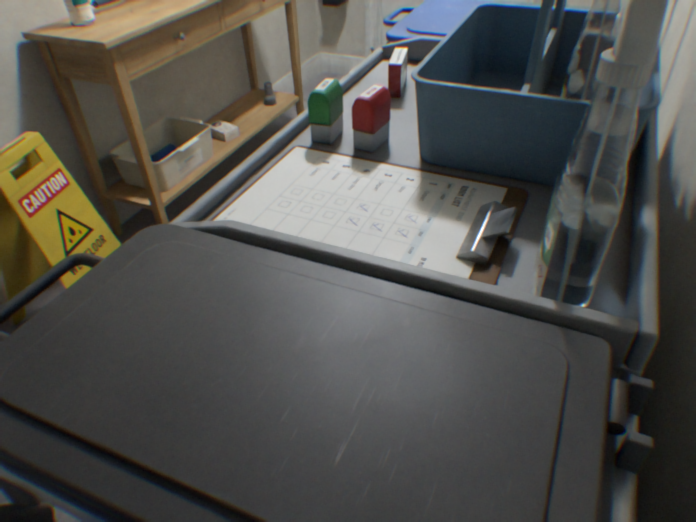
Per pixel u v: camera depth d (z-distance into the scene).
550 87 0.899
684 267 0.758
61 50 1.675
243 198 0.655
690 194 0.831
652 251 0.489
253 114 2.563
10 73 1.666
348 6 3.229
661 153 1.189
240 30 2.678
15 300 0.478
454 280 0.466
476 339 0.416
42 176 1.564
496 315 0.442
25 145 1.520
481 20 0.904
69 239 1.636
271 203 0.644
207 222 0.561
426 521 0.309
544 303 0.440
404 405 0.371
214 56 2.541
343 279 0.484
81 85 1.910
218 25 2.011
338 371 0.396
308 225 0.606
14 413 0.381
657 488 0.630
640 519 0.666
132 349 0.419
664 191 1.045
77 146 1.955
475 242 0.551
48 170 1.586
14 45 1.658
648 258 0.481
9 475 0.387
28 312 1.828
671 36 1.516
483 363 0.397
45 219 1.561
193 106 2.487
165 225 0.559
